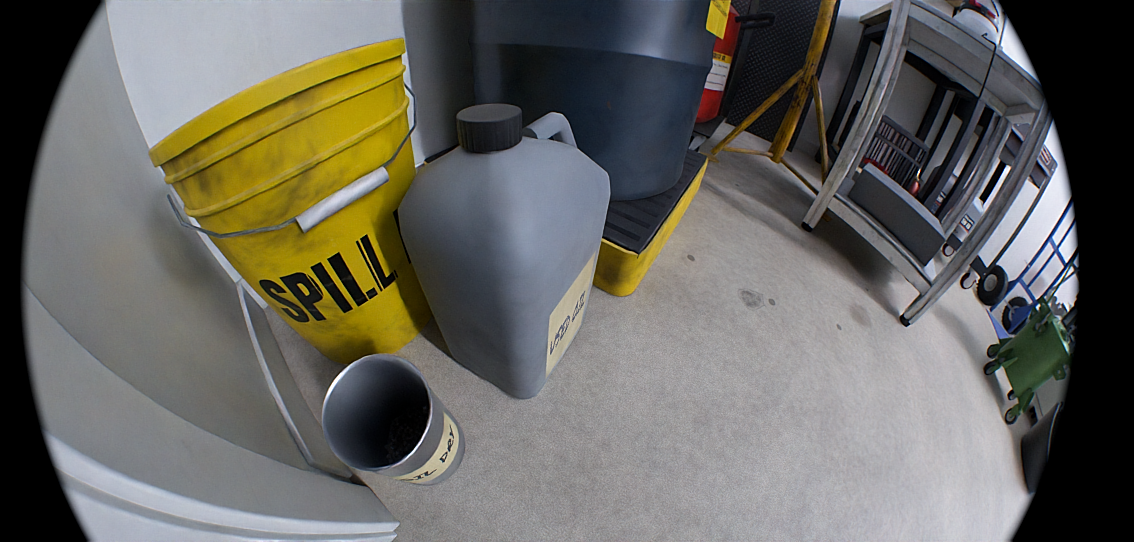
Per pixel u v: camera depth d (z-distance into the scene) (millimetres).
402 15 383
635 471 306
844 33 698
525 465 310
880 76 313
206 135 102
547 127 244
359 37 350
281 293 237
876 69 311
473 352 322
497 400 364
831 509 229
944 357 363
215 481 70
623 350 420
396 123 252
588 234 263
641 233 437
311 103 152
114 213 67
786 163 832
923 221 371
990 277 469
